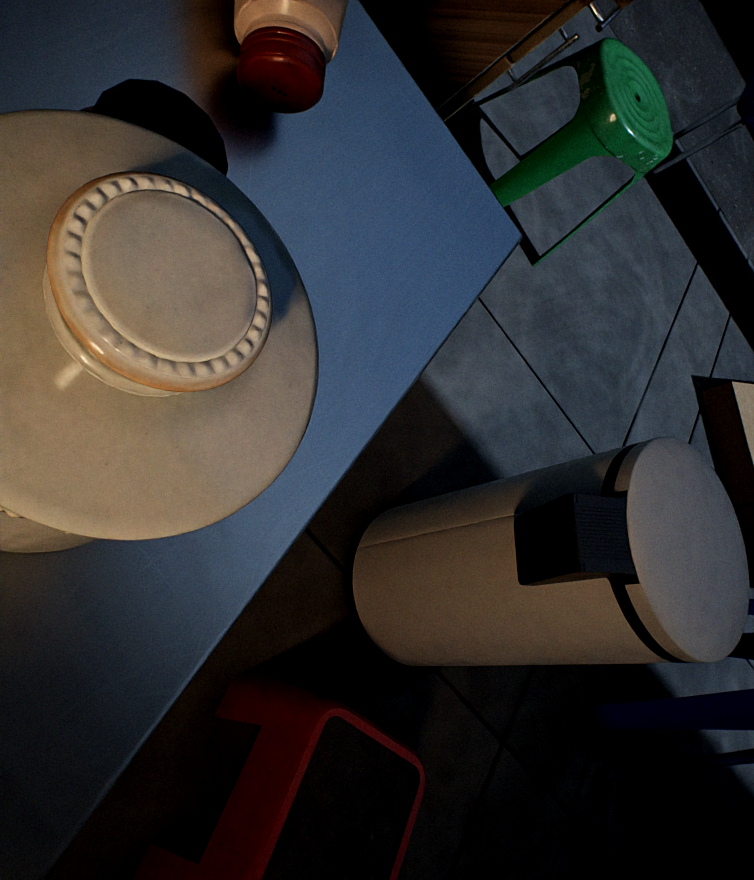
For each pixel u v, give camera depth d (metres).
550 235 2.100
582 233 2.222
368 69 0.396
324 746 0.968
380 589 1.250
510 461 1.717
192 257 0.161
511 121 2.128
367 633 1.303
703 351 2.550
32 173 0.163
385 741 1.032
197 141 0.252
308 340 0.204
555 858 1.487
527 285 1.957
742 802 1.964
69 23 0.284
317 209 0.343
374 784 1.001
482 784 1.406
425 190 0.400
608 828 1.600
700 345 2.547
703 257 2.768
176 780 1.048
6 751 0.208
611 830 1.605
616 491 0.936
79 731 0.221
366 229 0.361
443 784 1.347
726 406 2.387
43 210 0.161
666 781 1.776
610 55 1.605
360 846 0.963
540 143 2.035
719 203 3.023
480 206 0.429
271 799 0.920
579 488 0.992
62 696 0.220
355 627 1.311
